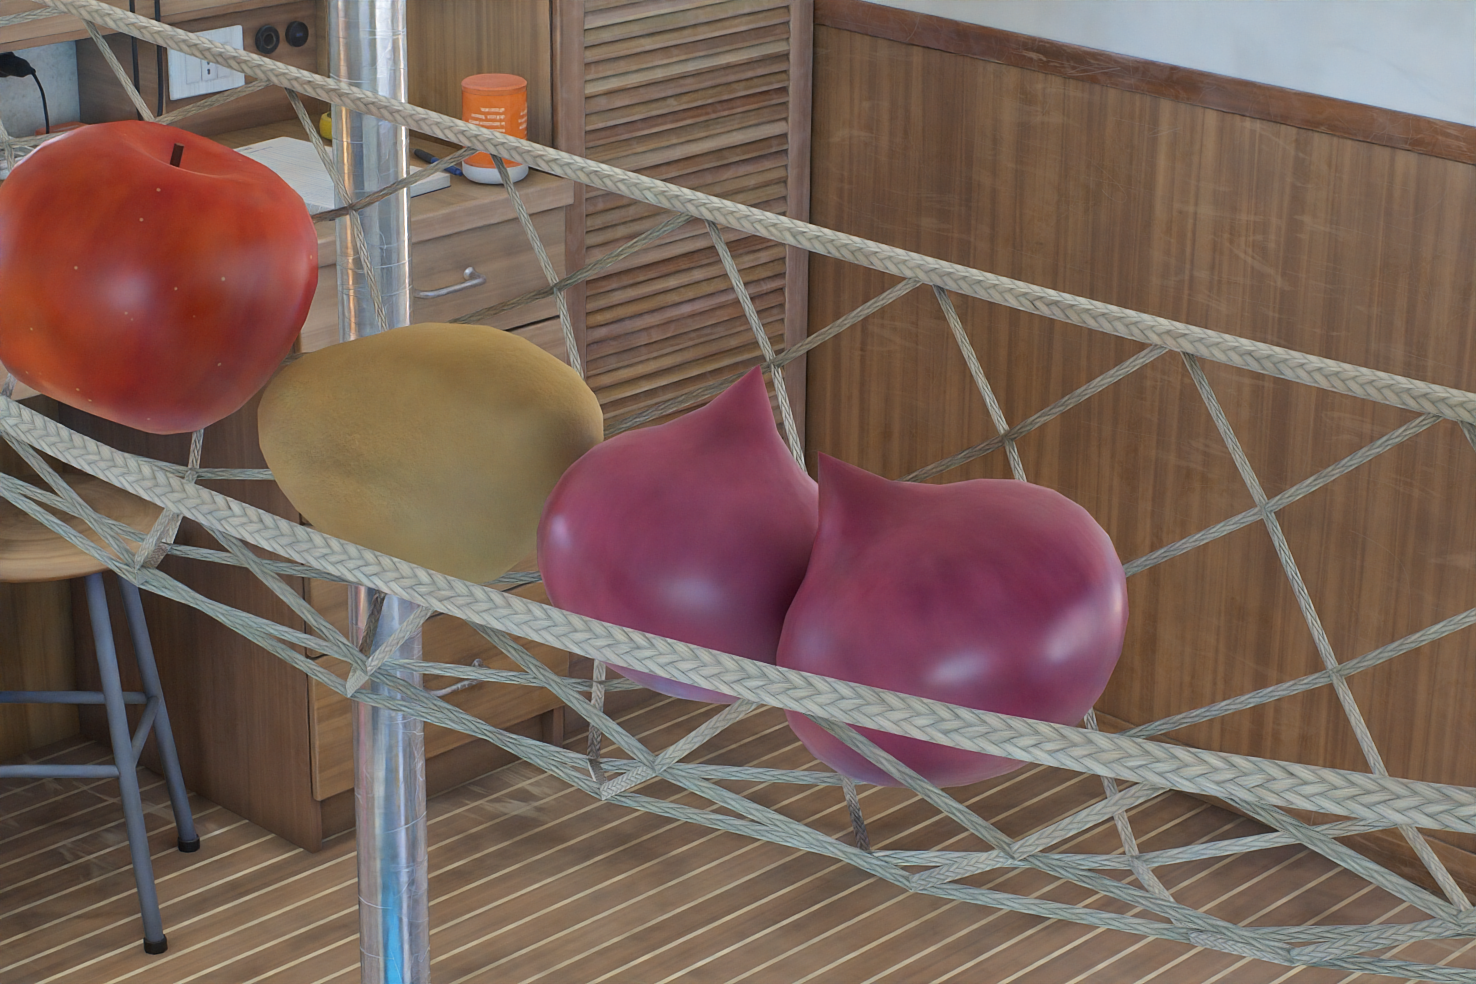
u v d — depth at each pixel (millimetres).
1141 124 3940
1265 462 3934
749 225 702
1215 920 452
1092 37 3961
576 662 4286
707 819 538
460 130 753
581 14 3964
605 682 629
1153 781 419
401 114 763
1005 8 4048
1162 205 3948
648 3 4055
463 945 3747
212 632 4000
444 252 3844
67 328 674
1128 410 4069
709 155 4208
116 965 3692
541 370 634
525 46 3992
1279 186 3816
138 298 670
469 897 3861
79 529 3634
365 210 1286
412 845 1392
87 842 3985
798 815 4082
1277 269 3849
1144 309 4009
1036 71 4038
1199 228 3917
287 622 3877
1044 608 522
